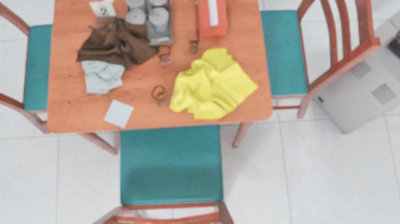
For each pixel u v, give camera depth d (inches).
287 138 75.33
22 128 76.18
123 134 57.54
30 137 75.69
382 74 52.21
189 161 56.24
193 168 55.84
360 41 45.51
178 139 57.35
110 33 47.01
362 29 45.03
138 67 47.94
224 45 48.73
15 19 58.64
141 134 57.22
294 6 83.66
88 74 46.66
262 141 75.19
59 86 47.30
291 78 59.81
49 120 46.07
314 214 71.21
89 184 73.01
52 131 45.70
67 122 45.99
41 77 59.86
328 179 73.03
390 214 71.05
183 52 48.48
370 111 61.12
